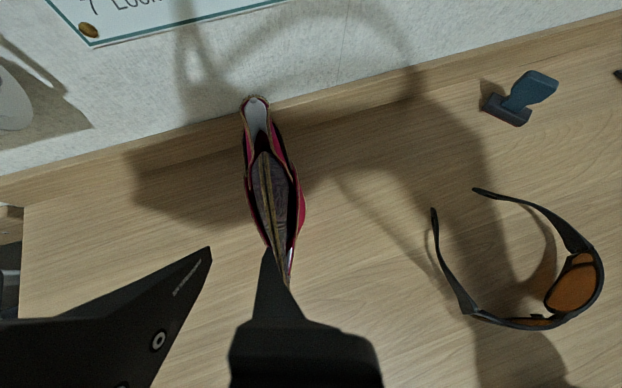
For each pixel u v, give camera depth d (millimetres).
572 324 238
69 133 222
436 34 255
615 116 320
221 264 259
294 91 265
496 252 262
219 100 243
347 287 250
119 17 152
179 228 272
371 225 272
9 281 341
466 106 326
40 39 151
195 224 273
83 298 248
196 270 109
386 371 226
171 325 94
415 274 254
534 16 279
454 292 231
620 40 365
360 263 258
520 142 307
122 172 279
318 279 253
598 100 328
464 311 224
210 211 278
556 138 309
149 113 230
